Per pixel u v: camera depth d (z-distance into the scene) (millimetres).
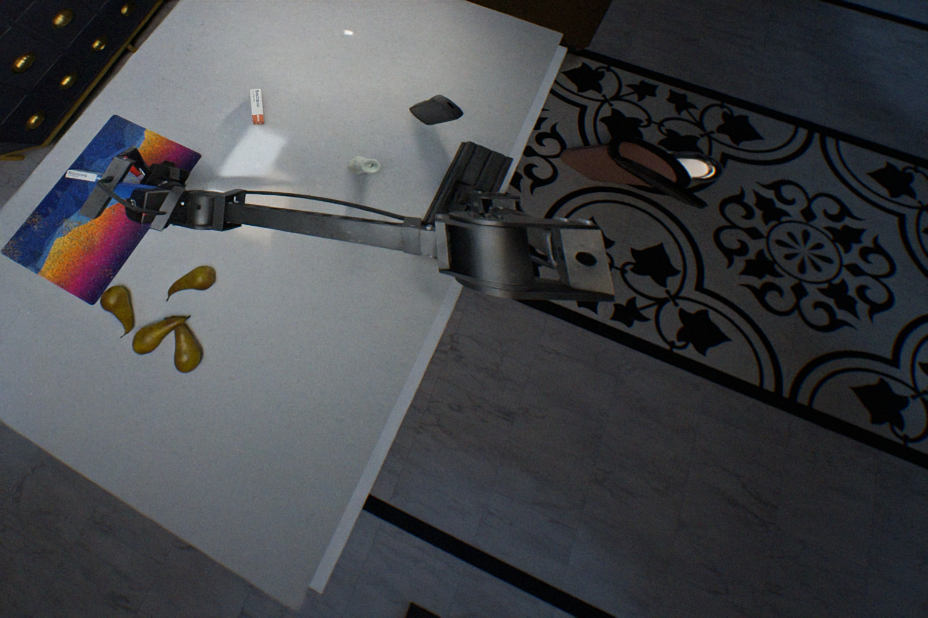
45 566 1120
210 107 910
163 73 945
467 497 1153
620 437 1195
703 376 1245
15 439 1236
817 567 1067
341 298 758
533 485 1159
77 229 818
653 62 1650
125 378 719
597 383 1248
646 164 1312
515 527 1124
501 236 302
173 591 1093
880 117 1536
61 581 1107
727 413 1207
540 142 1540
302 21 986
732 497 1132
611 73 1637
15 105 1162
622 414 1216
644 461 1171
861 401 1205
